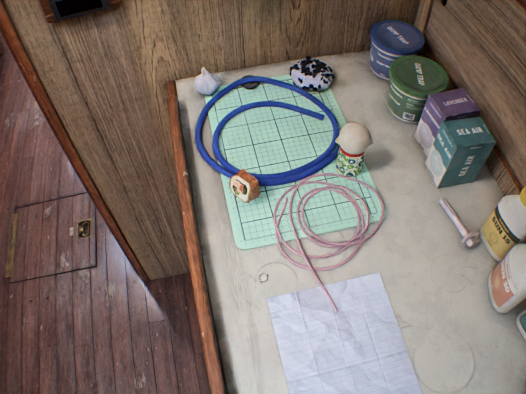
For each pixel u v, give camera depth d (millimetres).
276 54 865
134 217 1224
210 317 564
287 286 619
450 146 632
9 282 1573
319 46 869
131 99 877
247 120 787
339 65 871
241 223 672
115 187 1097
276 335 581
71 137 921
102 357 1413
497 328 571
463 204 684
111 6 679
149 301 1521
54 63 756
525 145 615
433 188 702
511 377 532
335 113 792
